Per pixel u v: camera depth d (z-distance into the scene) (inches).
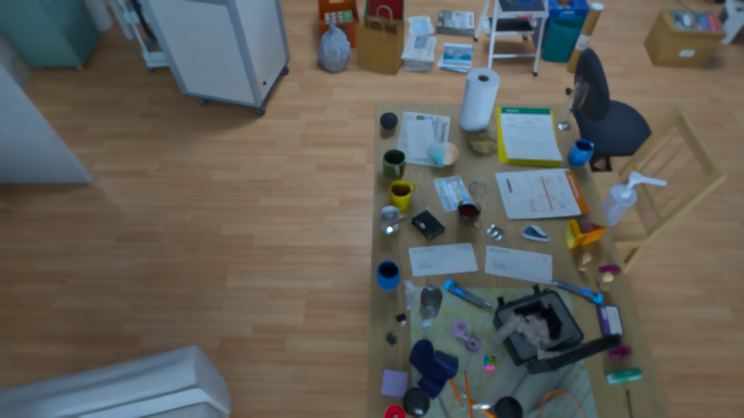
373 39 121.36
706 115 116.81
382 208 65.92
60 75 131.44
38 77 131.16
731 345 82.15
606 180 82.58
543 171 68.97
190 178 107.68
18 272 93.80
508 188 67.18
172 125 118.25
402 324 55.74
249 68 105.26
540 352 50.15
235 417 76.86
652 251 93.88
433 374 51.43
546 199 65.89
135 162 111.00
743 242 94.66
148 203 103.62
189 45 103.64
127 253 96.02
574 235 59.57
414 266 60.29
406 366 52.78
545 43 127.33
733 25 129.45
